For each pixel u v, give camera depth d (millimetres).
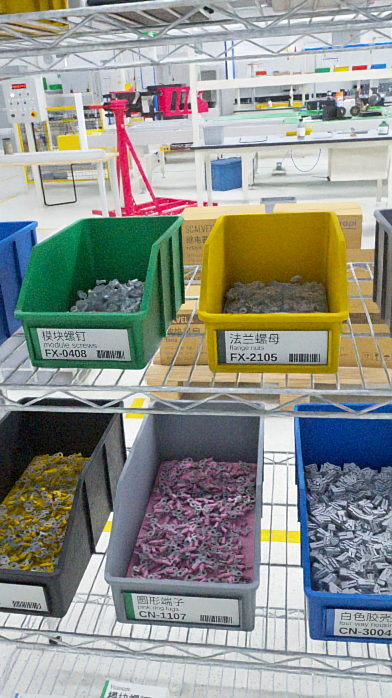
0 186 8961
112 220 805
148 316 638
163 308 689
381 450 996
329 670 730
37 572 761
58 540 879
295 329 582
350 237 2626
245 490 974
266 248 781
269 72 14647
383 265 689
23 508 967
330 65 14376
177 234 762
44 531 904
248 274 798
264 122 6967
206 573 806
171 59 6329
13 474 1027
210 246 639
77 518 827
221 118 7784
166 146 6288
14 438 1032
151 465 993
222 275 736
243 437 1027
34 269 667
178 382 2373
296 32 448
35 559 854
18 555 861
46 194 7939
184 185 7908
